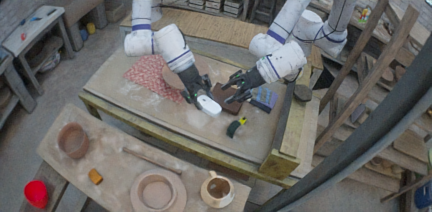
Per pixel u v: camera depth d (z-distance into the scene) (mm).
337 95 1461
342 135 1264
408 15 556
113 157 940
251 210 1614
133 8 831
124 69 1205
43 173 891
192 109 1102
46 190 794
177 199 863
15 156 1461
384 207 1656
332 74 2670
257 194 1481
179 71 828
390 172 1533
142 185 837
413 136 1296
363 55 1133
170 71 1122
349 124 1276
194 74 831
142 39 850
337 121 1143
